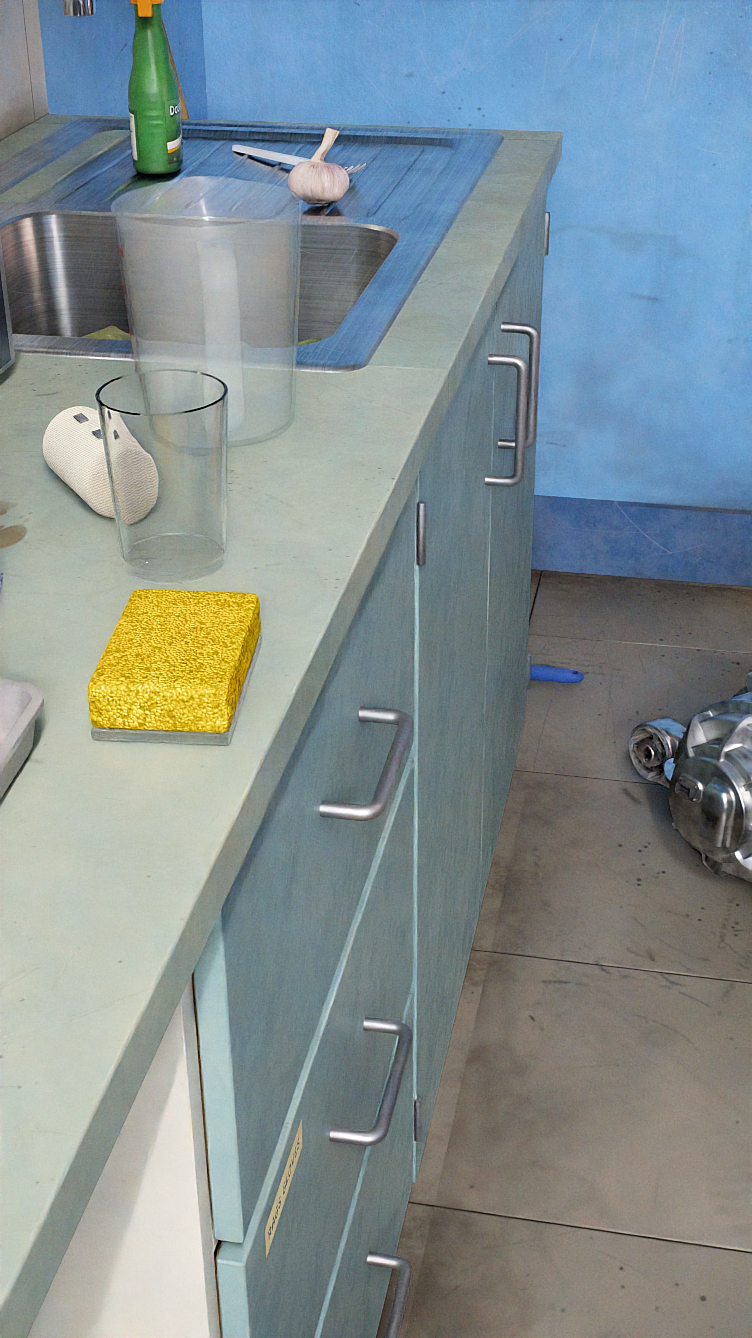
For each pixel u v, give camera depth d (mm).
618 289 2654
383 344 1261
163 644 793
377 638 1119
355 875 1117
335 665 989
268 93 2612
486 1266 1609
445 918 1607
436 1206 1677
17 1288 511
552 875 2150
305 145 1867
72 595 904
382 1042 1300
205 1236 878
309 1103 1031
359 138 1879
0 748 714
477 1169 1717
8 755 712
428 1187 1696
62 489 1029
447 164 1774
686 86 2487
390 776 1009
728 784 1976
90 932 653
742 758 1983
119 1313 912
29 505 1008
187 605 827
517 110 2551
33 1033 603
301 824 935
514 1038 1886
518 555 1990
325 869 1014
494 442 1651
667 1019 1911
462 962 1789
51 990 623
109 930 654
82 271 1624
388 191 1673
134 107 1710
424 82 2558
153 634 801
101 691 761
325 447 1084
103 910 665
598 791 2317
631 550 2867
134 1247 884
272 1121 930
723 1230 1645
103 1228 881
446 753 1505
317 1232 1098
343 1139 1109
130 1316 912
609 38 2476
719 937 2039
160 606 827
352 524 981
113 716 767
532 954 2013
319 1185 1089
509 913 2083
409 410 1141
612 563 2885
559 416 2775
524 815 2267
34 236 1603
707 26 2441
